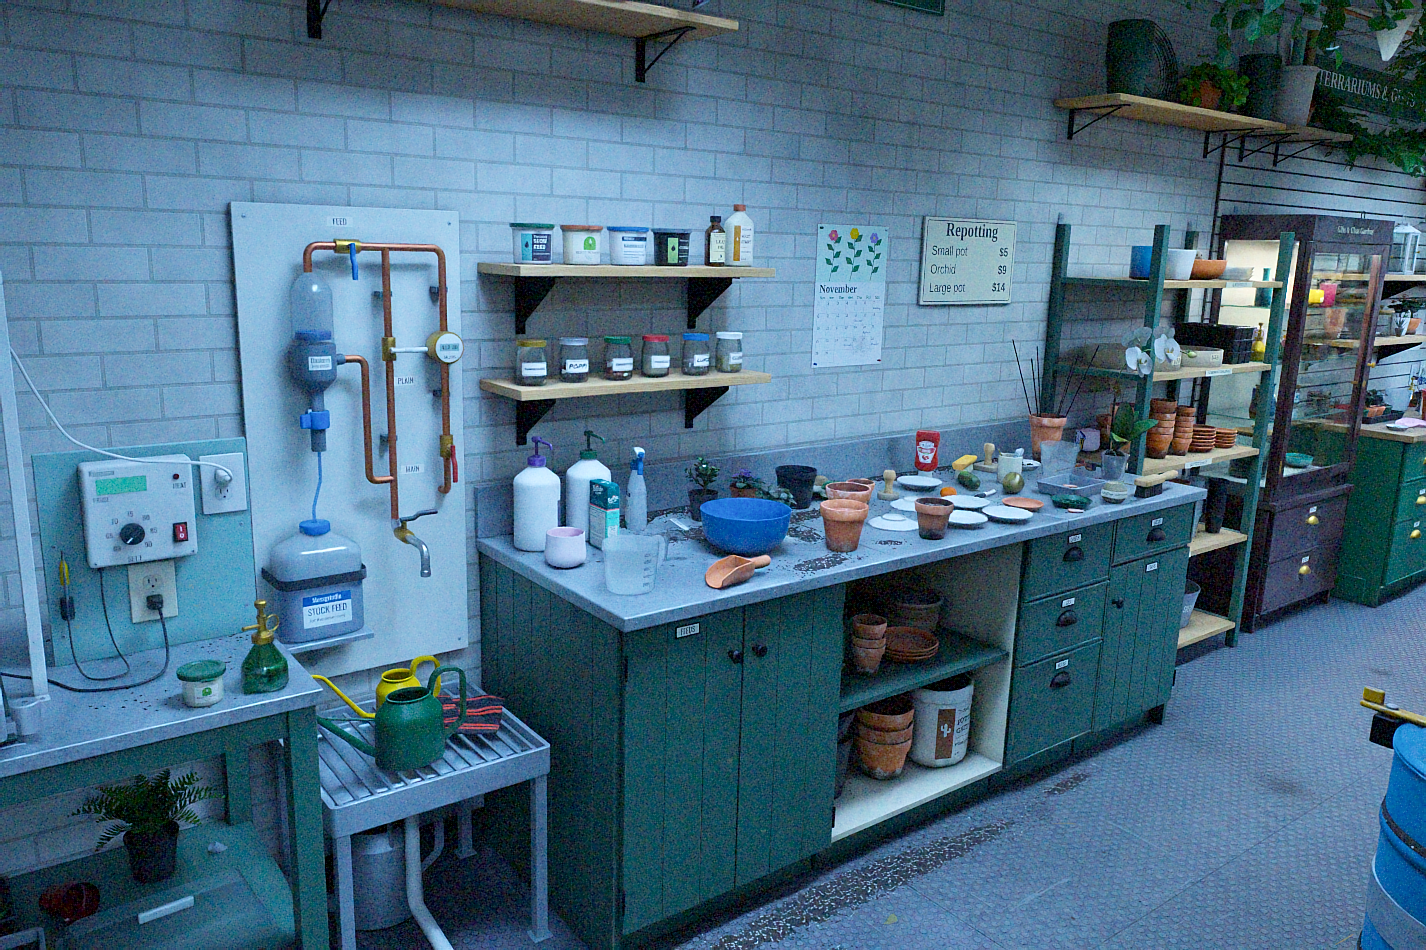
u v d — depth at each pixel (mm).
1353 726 3949
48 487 1997
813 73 3260
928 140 3612
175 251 2295
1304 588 5102
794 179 3292
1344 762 3663
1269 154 4948
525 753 2483
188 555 2169
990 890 2872
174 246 2292
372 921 2626
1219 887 2916
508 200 2735
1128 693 3685
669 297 3092
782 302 3354
